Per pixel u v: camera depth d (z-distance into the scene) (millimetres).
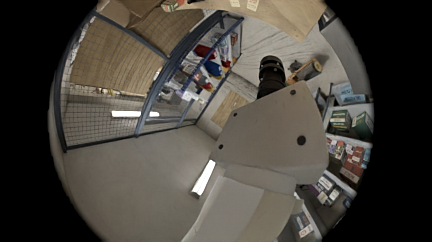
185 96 1235
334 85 444
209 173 1376
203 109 3180
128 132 1054
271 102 79
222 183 55
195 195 873
